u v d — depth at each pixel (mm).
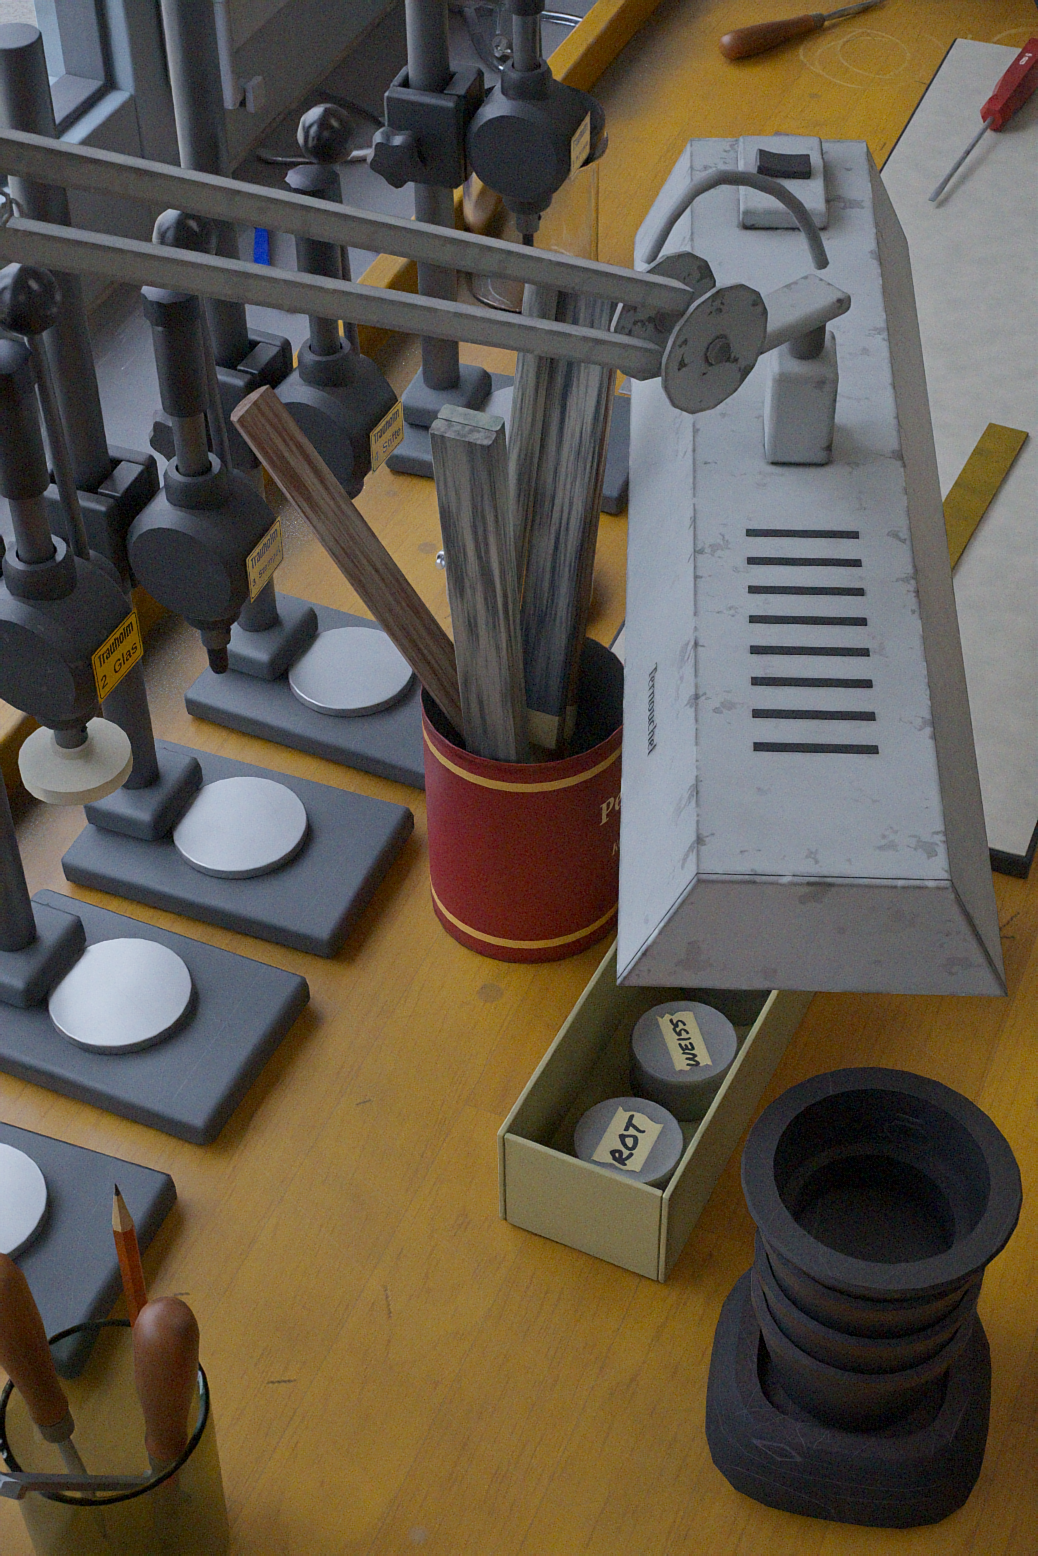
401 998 1008
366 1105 966
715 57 1615
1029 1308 893
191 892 1033
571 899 998
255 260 1569
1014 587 1182
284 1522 833
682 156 1053
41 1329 745
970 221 1434
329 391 1004
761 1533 828
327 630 1159
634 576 898
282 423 905
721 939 740
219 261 660
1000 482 1240
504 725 931
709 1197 931
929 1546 824
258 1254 915
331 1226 924
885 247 1005
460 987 1012
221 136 957
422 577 1213
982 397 1301
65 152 602
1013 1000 1003
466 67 1166
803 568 831
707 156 1039
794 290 843
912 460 899
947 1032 990
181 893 1034
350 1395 869
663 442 924
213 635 972
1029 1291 898
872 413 898
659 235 800
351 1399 868
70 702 839
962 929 732
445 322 724
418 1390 871
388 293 709
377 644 1142
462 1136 954
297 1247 917
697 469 874
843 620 810
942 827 737
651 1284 902
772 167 1002
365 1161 946
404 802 1094
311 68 1755
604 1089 966
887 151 1520
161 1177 922
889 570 829
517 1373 875
